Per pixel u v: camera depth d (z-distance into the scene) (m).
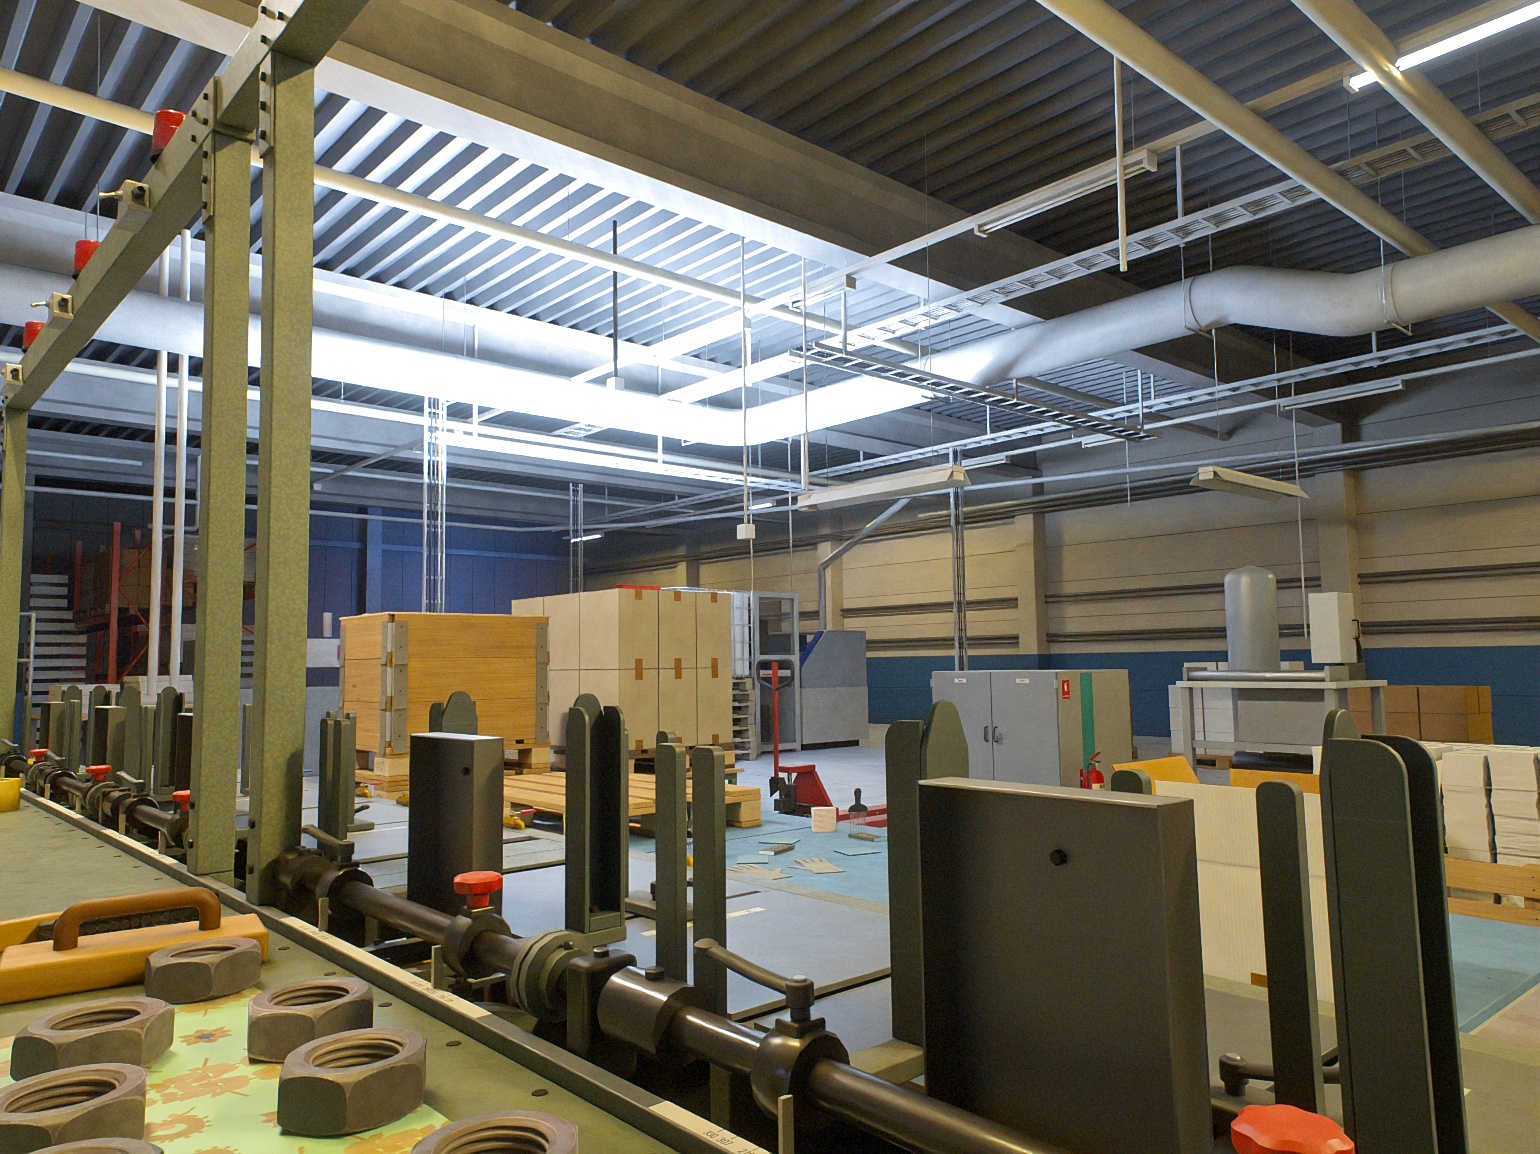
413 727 4.688
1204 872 2.020
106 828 1.806
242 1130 0.632
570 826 0.942
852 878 3.086
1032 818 0.548
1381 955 0.455
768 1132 0.806
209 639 1.390
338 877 1.067
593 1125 0.628
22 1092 0.617
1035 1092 0.541
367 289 10.438
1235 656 7.681
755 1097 0.573
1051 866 0.539
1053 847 0.538
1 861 1.581
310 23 1.205
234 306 1.439
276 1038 0.737
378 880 1.369
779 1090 0.557
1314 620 7.034
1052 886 0.538
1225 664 11.750
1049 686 7.873
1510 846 4.255
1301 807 0.595
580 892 0.925
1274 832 0.598
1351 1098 0.463
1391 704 10.365
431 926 0.907
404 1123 0.634
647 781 4.462
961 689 8.478
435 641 4.781
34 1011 0.871
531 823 4.053
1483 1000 1.971
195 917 1.150
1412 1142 0.445
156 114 1.671
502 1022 0.775
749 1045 0.602
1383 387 11.735
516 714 5.023
